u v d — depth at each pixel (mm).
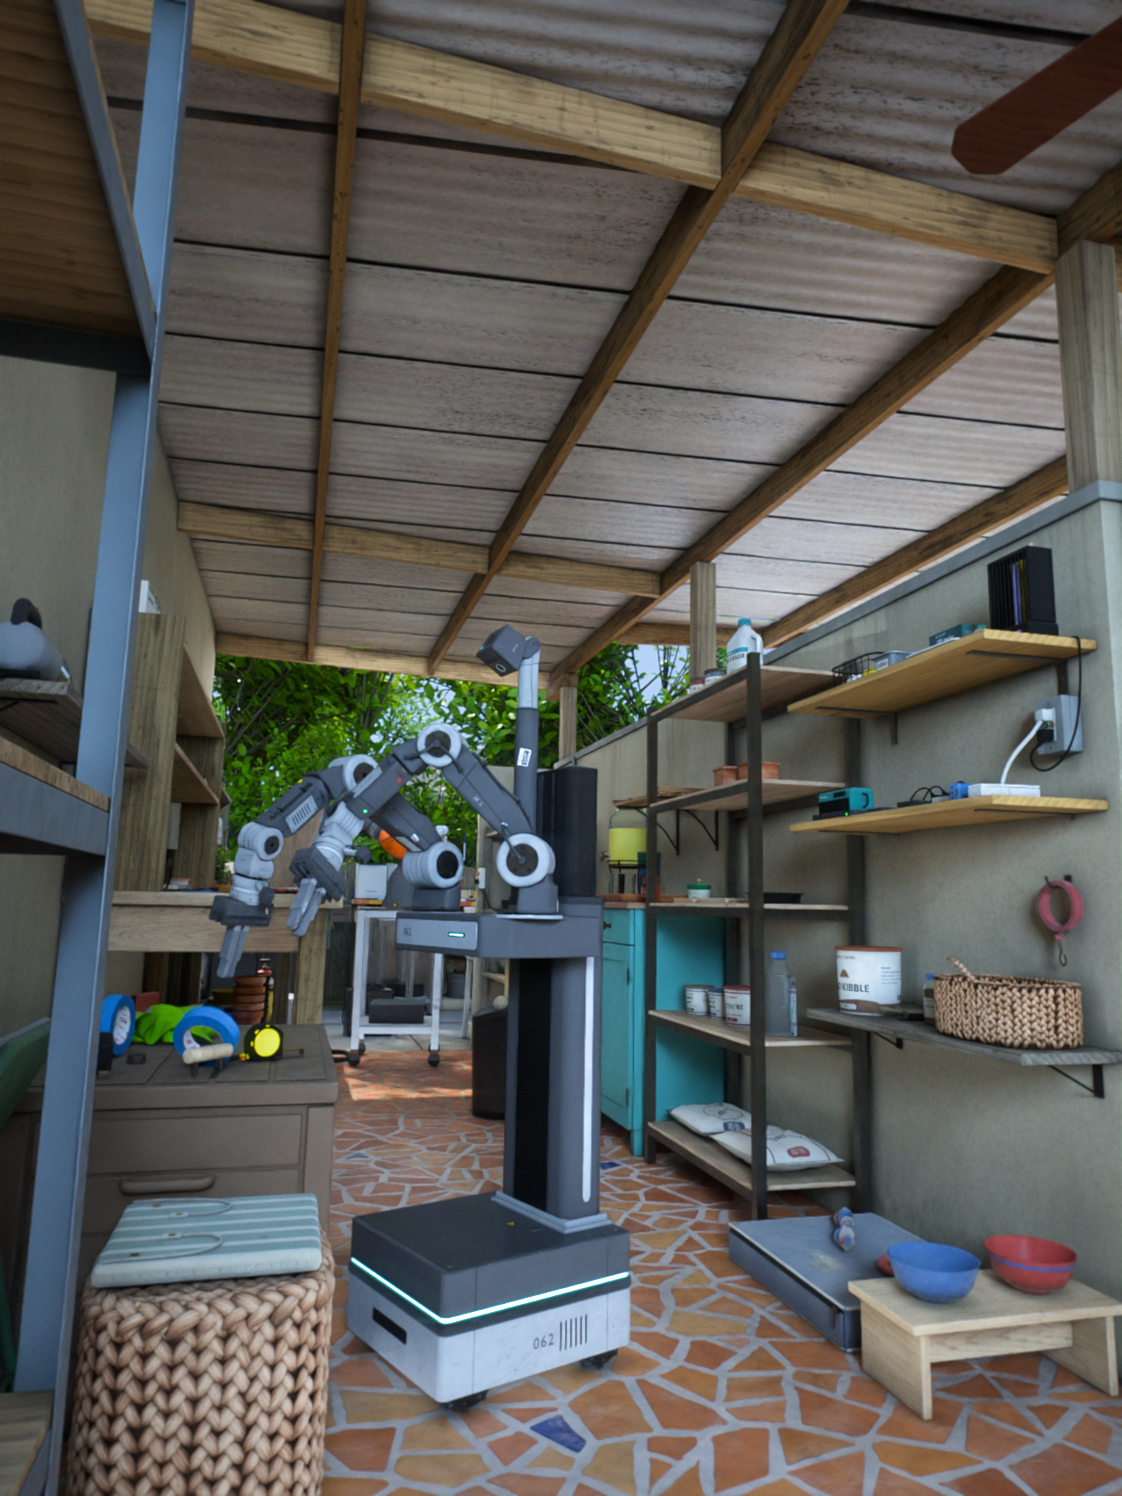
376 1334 1907
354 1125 3981
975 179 2260
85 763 796
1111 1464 1630
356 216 2488
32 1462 647
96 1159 1700
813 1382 1890
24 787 525
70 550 2482
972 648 2114
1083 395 2208
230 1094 1762
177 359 3205
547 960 2130
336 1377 1872
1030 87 1621
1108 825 2047
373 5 1911
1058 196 2298
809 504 4017
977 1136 2372
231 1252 1386
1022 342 2844
